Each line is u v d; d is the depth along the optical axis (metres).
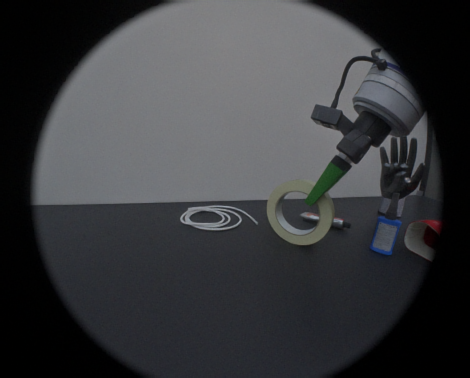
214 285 0.210
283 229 0.328
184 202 0.524
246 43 0.462
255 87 0.501
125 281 0.201
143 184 0.482
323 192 0.258
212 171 0.528
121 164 0.453
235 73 0.476
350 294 0.200
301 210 0.513
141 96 0.426
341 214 0.496
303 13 0.477
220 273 0.233
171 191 0.508
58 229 0.299
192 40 0.423
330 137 0.616
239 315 0.171
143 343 0.132
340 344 0.137
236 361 0.126
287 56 0.503
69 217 0.358
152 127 0.453
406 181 0.449
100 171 0.441
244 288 0.208
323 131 0.602
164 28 0.396
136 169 0.467
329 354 0.129
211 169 0.525
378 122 0.213
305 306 0.184
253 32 0.458
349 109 0.612
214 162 0.523
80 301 0.159
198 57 0.439
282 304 0.186
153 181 0.488
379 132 0.216
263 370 0.119
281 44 0.488
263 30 0.464
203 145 0.502
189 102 0.463
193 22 0.410
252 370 0.119
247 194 0.579
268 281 0.222
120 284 0.195
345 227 0.385
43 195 0.405
